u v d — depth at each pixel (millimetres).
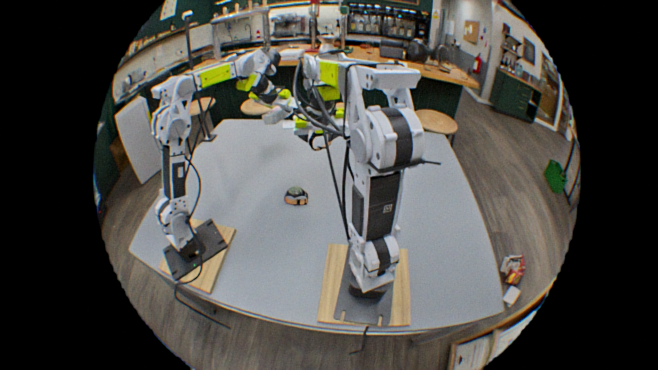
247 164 845
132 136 1456
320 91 442
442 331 622
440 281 491
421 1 2773
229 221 629
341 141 979
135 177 1823
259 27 3510
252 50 1893
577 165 2373
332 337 944
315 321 422
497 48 2900
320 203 702
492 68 3220
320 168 834
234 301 439
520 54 2734
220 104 2077
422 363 774
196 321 890
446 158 907
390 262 366
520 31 2328
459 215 662
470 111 3290
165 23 2086
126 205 1486
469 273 498
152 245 513
